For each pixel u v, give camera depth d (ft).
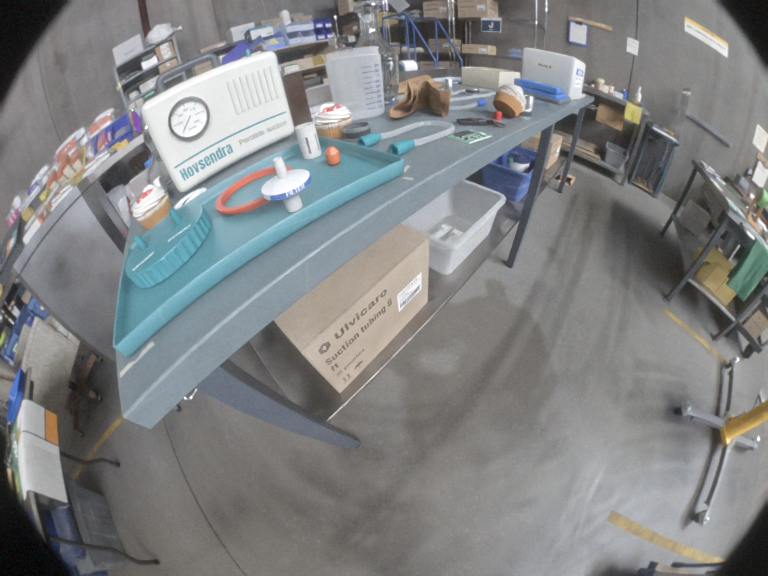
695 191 4.754
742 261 1.338
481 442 2.520
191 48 6.363
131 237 0.875
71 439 1.835
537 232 4.774
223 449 2.539
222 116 0.930
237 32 6.612
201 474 2.253
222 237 0.677
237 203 0.815
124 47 2.885
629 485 1.647
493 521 1.878
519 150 4.159
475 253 3.121
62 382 1.748
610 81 5.227
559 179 6.273
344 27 9.299
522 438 2.464
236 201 0.828
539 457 2.270
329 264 0.655
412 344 3.462
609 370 2.766
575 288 3.775
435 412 2.829
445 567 1.578
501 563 1.497
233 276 0.569
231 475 2.311
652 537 0.924
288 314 1.619
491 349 3.286
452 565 1.585
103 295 1.658
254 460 2.481
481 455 2.419
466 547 1.717
